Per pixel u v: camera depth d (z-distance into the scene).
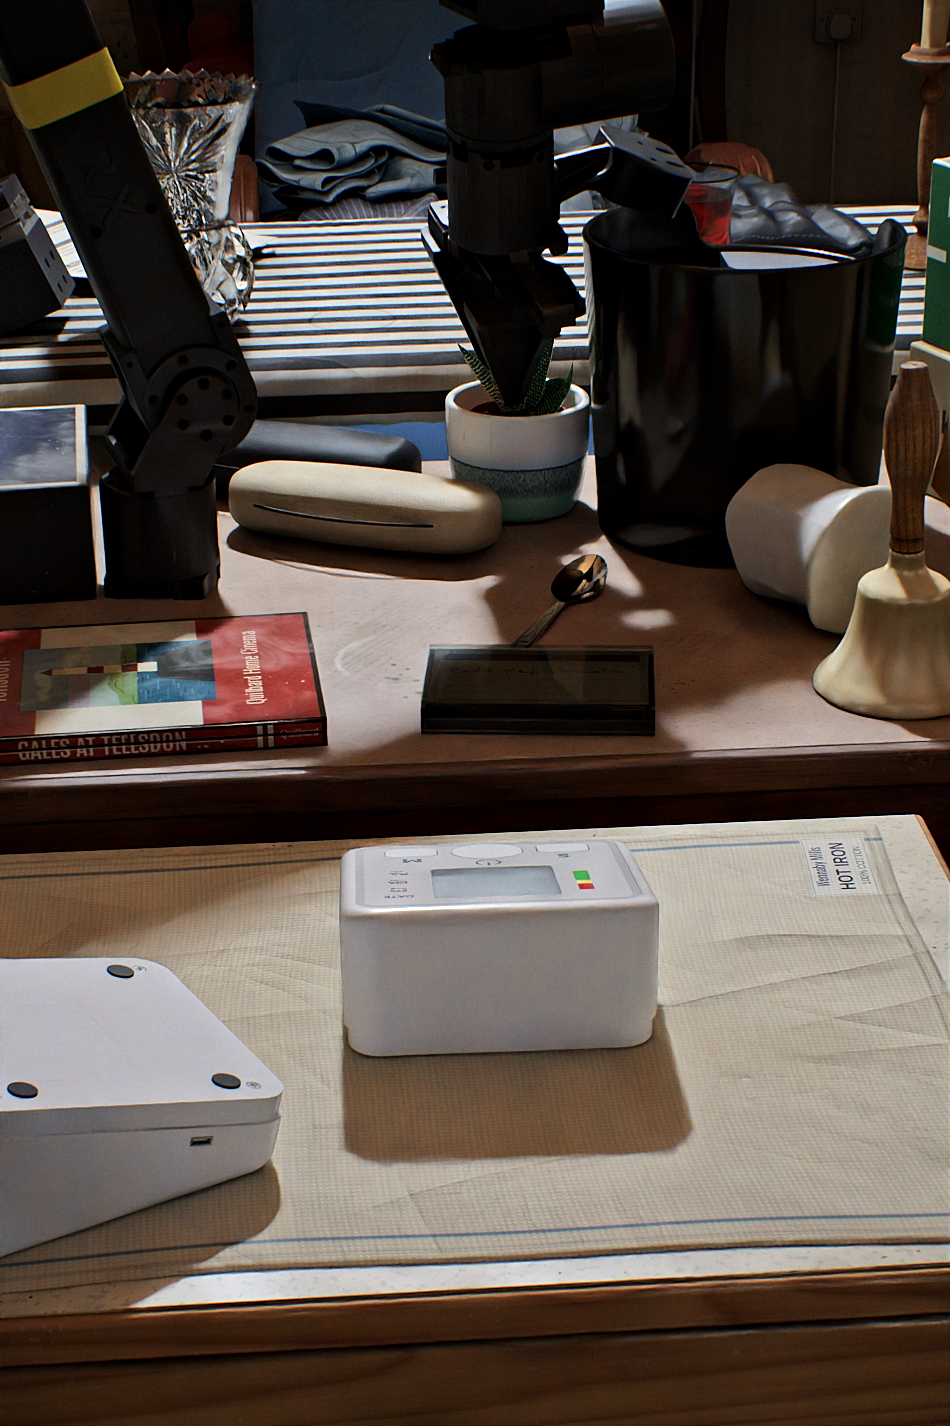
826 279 1.336
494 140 1.337
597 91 1.334
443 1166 0.886
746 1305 0.830
